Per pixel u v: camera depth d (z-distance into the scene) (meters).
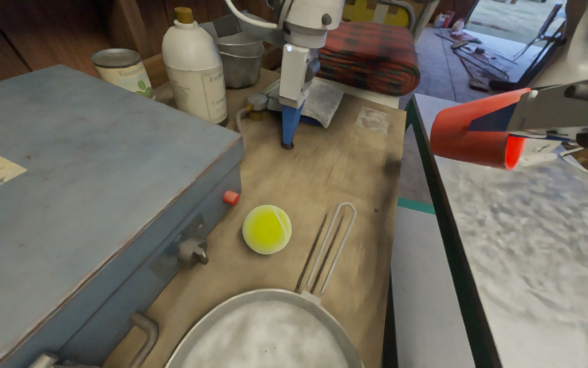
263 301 0.261
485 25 6.280
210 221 0.289
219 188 0.277
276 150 0.454
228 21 0.321
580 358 0.304
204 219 0.273
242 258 0.300
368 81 0.702
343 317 0.267
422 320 0.721
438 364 0.648
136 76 0.408
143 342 0.230
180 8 0.339
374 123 0.568
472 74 3.275
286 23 0.297
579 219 0.483
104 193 0.196
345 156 0.468
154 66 0.529
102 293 0.169
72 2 0.437
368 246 0.335
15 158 0.209
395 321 0.710
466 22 5.309
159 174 0.217
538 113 0.176
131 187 0.203
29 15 0.392
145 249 0.193
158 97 0.528
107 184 0.202
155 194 0.201
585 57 0.456
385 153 0.491
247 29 0.326
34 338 0.134
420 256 0.873
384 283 0.301
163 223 0.202
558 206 0.503
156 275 0.227
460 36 4.702
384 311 0.277
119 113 0.271
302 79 0.327
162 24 0.621
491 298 0.344
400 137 0.540
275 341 0.242
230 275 0.283
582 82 0.150
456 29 5.065
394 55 0.668
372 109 0.615
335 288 0.289
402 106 2.400
